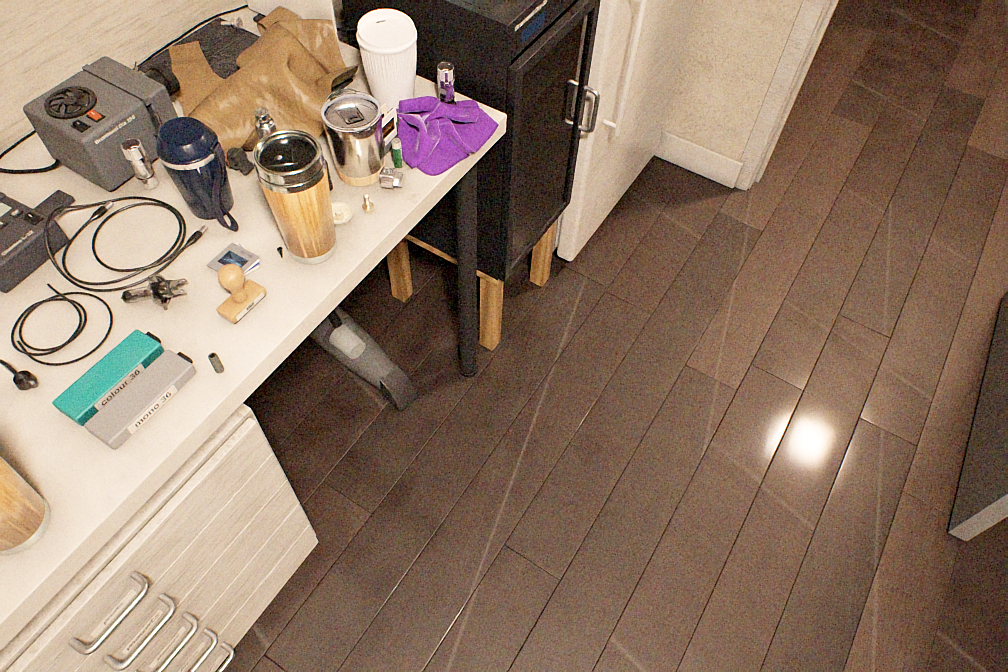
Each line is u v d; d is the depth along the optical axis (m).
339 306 1.938
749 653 1.475
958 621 1.524
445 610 1.503
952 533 1.618
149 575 1.025
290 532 1.370
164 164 0.966
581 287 2.002
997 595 1.558
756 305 1.986
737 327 1.941
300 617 1.486
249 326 0.950
